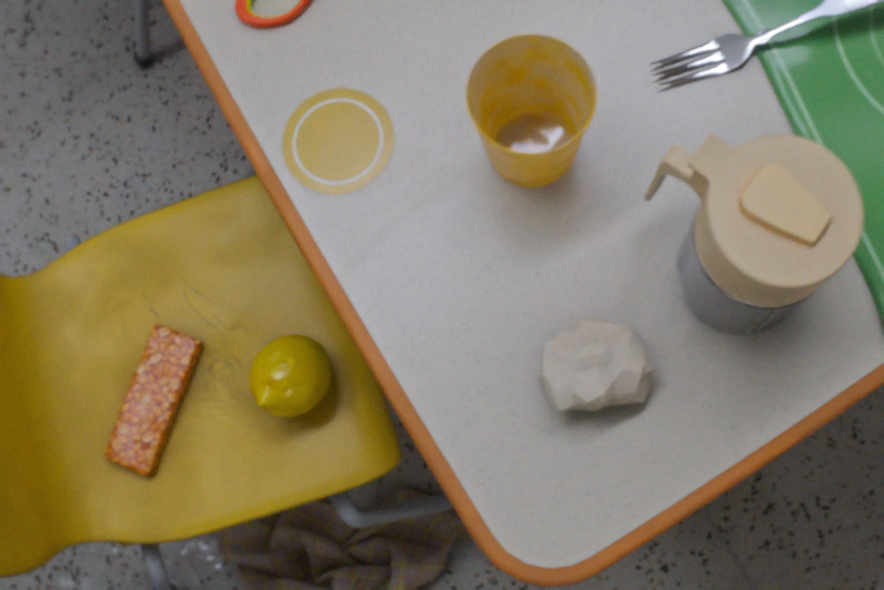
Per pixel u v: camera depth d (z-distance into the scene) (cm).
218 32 70.9
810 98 69.8
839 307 66.6
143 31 117.5
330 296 66.8
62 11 126.2
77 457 84.5
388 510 93.8
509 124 69.1
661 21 71.2
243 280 88.8
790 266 53.4
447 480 64.0
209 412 86.3
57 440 84.0
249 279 88.9
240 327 87.9
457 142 69.1
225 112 69.8
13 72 124.2
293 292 88.7
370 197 68.1
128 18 125.8
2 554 71.6
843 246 53.6
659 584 110.4
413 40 70.8
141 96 123.3
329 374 83.6
